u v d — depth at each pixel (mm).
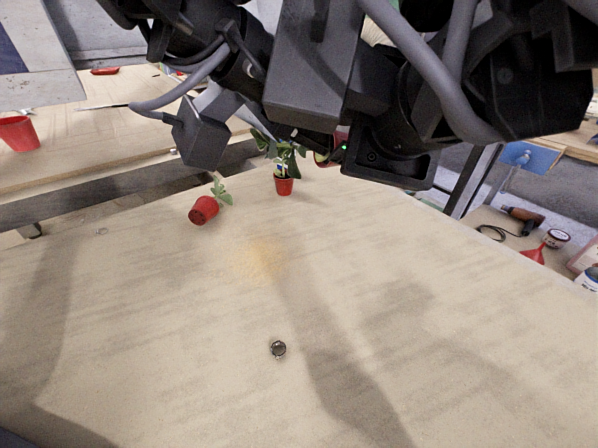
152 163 848
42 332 389
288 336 380
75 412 311
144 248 523
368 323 394
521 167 1094
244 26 198
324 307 416
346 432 293
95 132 1021
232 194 672
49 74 585
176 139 258
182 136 246
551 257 1410
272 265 485
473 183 1354
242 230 562
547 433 290
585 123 1173
